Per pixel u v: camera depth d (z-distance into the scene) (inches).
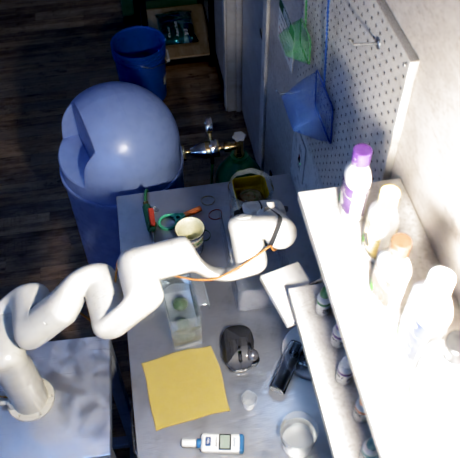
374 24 48.95
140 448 65.67
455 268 42.54
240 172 95.68
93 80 159.07
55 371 72.79
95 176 90.24
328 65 62.46
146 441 66.11
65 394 71.03
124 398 85.08
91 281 58.82
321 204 48.15
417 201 47.29
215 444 64.84
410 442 36.85
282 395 69.00
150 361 71.62
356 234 46.33
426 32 42.01
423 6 41.92
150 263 56.60
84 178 91.32
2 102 154.42
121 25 173.49
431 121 43.09
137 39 150.52
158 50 150.94
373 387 38.98
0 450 67.25
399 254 38.40
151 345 73.00
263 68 97.27
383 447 36.70
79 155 96.78
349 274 44.17
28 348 60.38
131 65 142.34
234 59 140.28
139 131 89.28
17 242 127.78
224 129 147.29
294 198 86.48
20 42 169.40
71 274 58.73
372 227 42.59
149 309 56.23
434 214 44.65
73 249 126.47
